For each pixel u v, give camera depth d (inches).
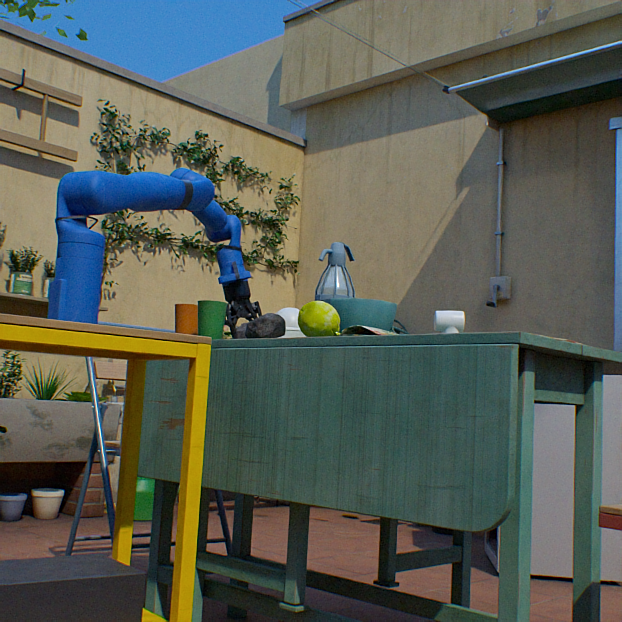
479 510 52.82
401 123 198.90
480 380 54.01
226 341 73.80
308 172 219.23
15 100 161.81
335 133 214.08
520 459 55.33
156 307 184.05
